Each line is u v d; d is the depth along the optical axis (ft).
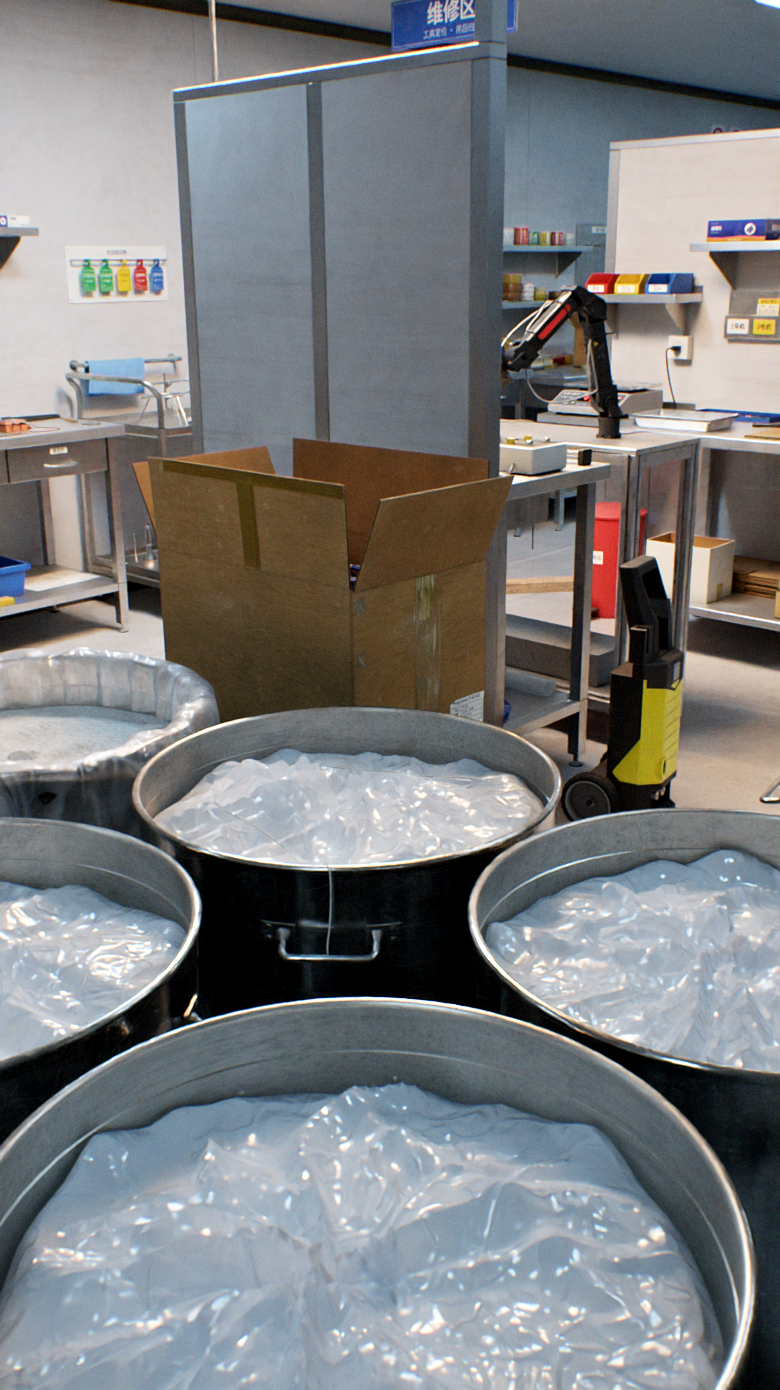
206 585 8.719
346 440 10.827
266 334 11.179
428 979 5.769
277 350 11.134
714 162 15.591
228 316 11.455
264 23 18.447
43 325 16.885
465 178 9.377
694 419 14.467
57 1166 4.014
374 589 7.901
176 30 17.424
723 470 16.480
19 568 15.576
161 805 6.838
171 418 18.169
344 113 10.002
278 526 8.046
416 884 5.592
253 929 5.698
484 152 9.208
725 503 16.572
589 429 12.888
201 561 8.694
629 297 16.069
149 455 18.553
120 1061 4.174
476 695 8.867
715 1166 3.650
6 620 17.199
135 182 17.448
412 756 7.516
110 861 5.911
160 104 17.481
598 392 11.981
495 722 10.842
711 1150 3.713
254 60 18.460
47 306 16.870
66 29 16.260
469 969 5.863
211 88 10.919
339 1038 4.537
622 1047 4.225
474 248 9.466
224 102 10.858
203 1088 4.425
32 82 16.076
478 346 9.653
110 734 7.998
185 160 11.349
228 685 8.810
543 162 23.625
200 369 11.885
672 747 10.518
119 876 5.898
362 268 10.254
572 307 11.668
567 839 5.904
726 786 11.494
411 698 8.374
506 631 13.384
